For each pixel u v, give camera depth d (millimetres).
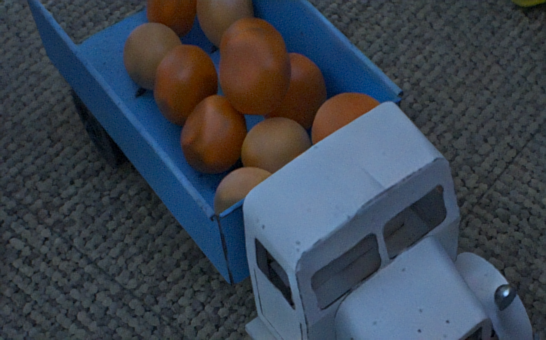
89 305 697
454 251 625
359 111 574
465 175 762
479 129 788
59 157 772
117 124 643
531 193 752
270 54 604
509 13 862
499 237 730
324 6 867
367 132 564
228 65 614
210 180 660
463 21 857
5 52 836
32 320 691
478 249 724
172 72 643
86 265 716
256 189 542
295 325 569
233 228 572
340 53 641
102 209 744
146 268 715
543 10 864
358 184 545
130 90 705
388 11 864
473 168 766
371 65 617
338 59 648
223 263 596
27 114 797
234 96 617
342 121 568
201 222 590
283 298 562
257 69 604
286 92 623
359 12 863
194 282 708
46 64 828
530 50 837
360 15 861
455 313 559
